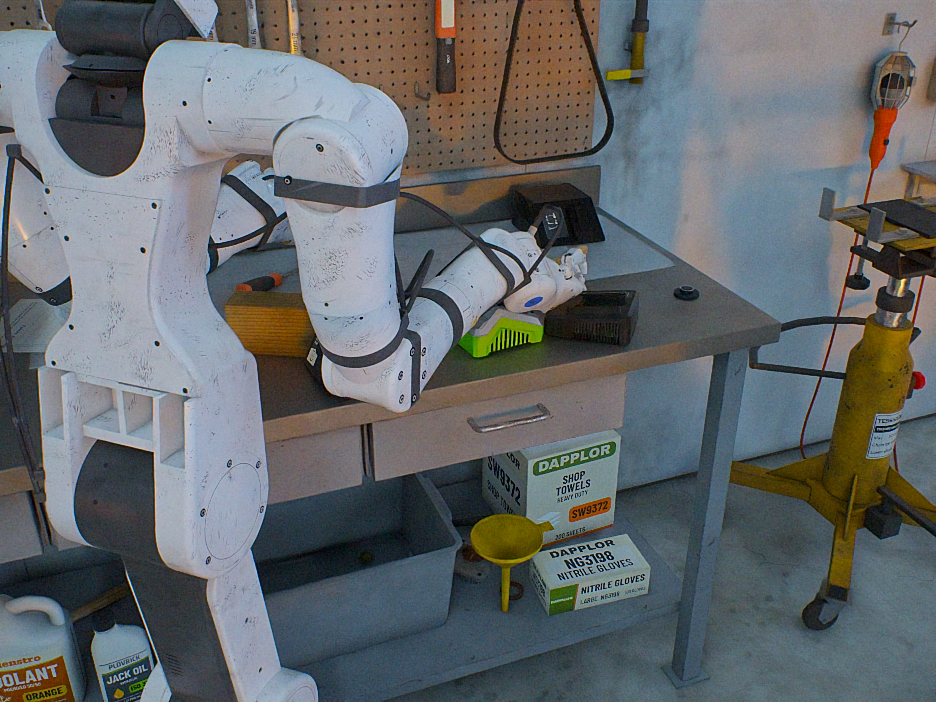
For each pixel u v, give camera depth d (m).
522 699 2.016
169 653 1.181
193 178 0.901
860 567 2.402
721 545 2.480
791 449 2.886
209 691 1.199
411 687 1.812
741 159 2.333
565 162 2.152
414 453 1.509
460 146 2.013
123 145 0.875
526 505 2.085
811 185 2.454
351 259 0.855
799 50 2.257
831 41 2.280
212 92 0.818
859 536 2.515
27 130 0.899
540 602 2.001
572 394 1.578
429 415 1.487
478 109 1.991
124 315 0.931
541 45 1.981
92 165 0.895
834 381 2.818
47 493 1.017
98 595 2.018
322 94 0.803
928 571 2.389
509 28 1.939
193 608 1.100
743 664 2.107
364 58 1.855
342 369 0.962
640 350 1.546
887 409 2.228
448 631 1.924
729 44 2.178
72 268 0.936
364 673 1.822
